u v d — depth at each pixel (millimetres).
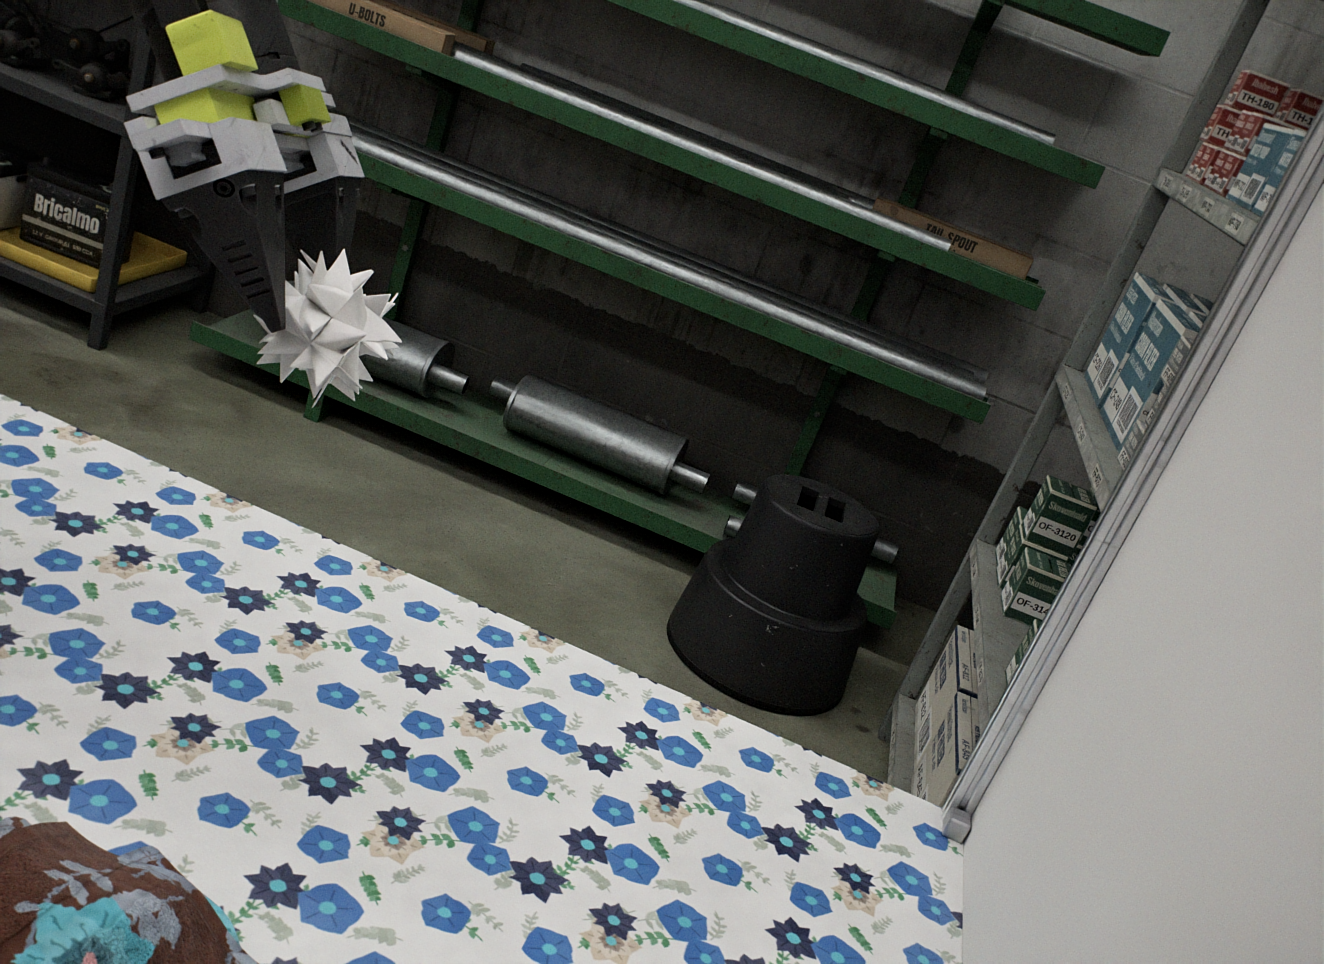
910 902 905
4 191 3166
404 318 3421
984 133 2673
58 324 3135
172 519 1025
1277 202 810
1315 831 481
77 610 879
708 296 2916
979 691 1952
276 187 521
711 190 3134
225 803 763
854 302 3155
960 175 3001
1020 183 2979
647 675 2601
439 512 2931
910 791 2315
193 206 495
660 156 2830
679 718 1017
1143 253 2975
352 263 3398
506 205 2964
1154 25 2809
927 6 2891
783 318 2918
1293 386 702
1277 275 813
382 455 3097
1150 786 663
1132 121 2884
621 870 830
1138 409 1859
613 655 2626
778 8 2959
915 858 955
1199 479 796
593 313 3305
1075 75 2876
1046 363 3108
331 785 809
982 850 933
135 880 624
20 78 2887
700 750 987
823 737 2619
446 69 2863
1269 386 740
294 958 678
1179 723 660
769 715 2624
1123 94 2869
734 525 3071
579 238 2952
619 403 3376
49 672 813
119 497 1028
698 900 830
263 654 907
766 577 2605
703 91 3058
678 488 3281
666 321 3272
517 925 755
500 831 824
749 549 2635
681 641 2702
